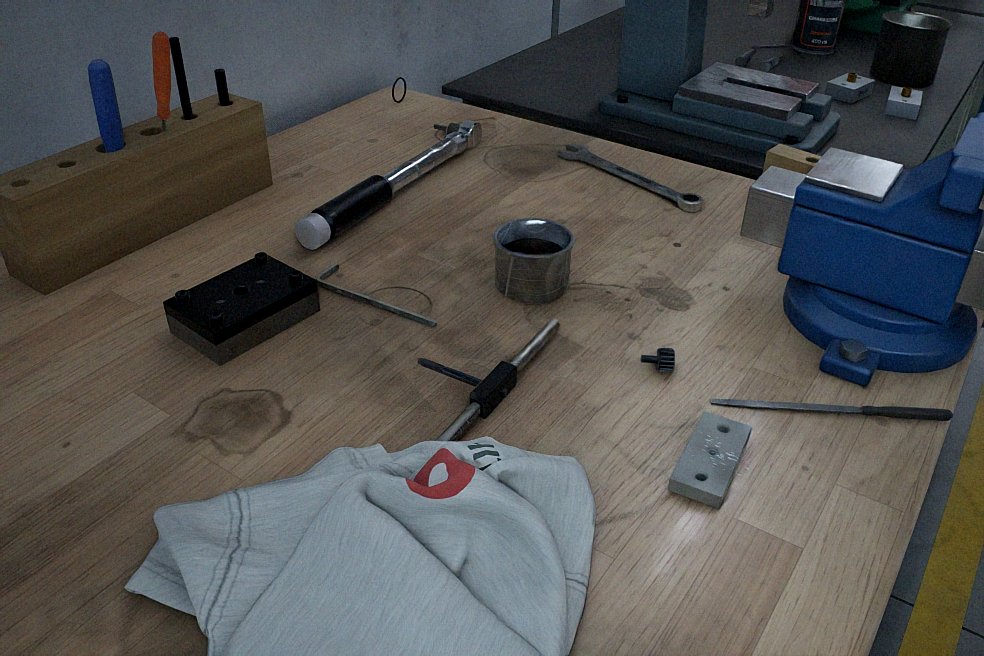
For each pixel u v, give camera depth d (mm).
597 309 658
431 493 428
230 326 587
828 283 618
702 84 1003
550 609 398
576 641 414
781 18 1461
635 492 497
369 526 420
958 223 544
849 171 607
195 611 411
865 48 1323
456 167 874
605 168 864
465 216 784
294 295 625
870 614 426
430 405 561
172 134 725
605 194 825
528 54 1261
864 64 1253
